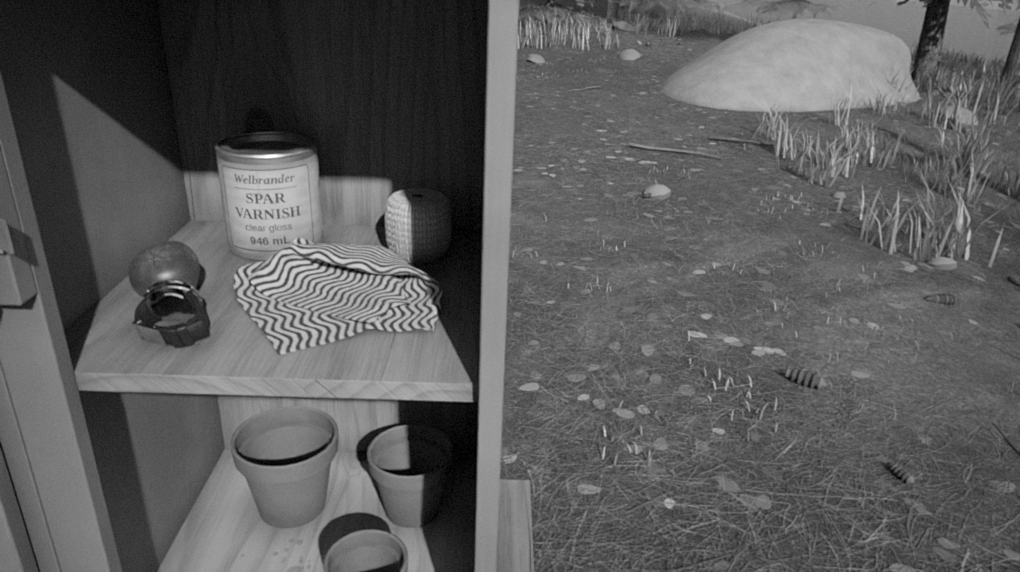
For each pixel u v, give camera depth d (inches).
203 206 37.07
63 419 24.07
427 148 35.85
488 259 21.73
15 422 24.13
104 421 29.62
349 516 38.56
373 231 36.78
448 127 35.42
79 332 26.64
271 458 39.45
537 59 207.06
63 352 23.55
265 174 31.27
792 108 159.25
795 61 165.85
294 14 33.28
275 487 35.84
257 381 24.40
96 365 24.68
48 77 25.23
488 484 25.22
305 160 32.16
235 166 31.23
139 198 31.94
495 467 24.92
